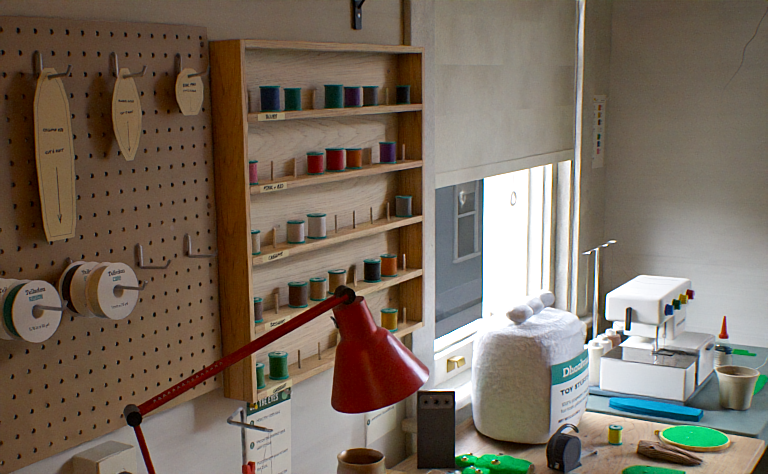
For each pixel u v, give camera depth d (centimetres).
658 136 297.3
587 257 294.7
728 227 290.7
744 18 278.6
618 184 306.5
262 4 157.6
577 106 280.0
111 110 129.3
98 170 128.4
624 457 203.6
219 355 152.7
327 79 173.6
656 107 296.2
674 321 248.0
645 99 297.6
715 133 288.2
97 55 129.7
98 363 131.5
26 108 117.9
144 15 136.2
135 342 137.0
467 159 224.3
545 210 284.9
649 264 305.5
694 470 195.8
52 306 112.9
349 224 184.0
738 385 228.7
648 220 303.3
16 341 119.8
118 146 131.0
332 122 176.1
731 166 287.3
